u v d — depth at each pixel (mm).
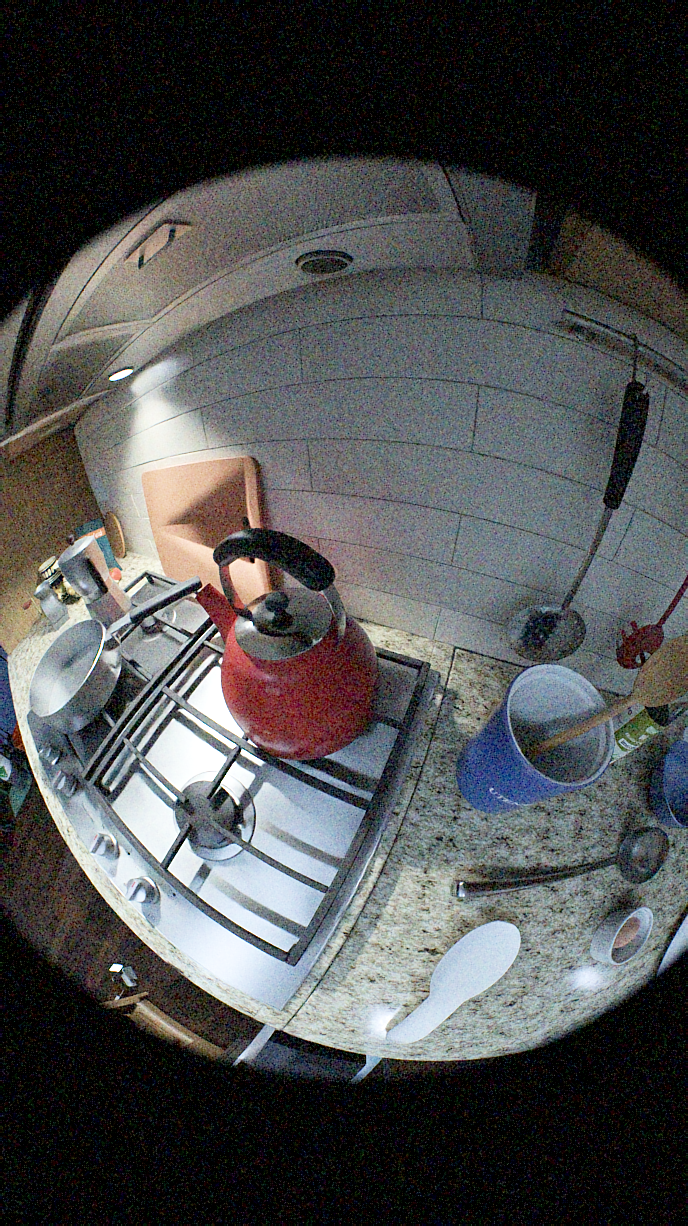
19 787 608
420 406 233
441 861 226
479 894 175
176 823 239
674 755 211
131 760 291
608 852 176
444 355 183
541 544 278
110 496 596
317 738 252
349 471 320
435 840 245
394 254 92
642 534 199
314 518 392
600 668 341
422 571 381
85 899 370
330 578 194
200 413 321
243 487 379
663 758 200
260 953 134
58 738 283
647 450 141
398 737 302
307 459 328
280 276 123
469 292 120
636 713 196
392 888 207
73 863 498
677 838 128
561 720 243
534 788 169
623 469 137
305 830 256
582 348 113
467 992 82
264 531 194
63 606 542
